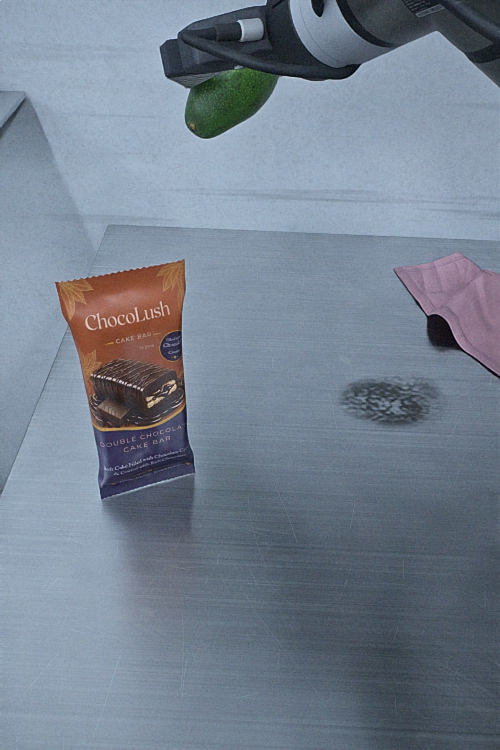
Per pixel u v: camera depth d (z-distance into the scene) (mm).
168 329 394
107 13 637
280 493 496
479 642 412
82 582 436
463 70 661
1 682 386
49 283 867
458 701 385
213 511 482
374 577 445
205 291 695
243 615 422
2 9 638
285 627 417
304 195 763
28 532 465
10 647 402
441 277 723
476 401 578
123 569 445
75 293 367
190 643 407
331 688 389
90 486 497
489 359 620
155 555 453
